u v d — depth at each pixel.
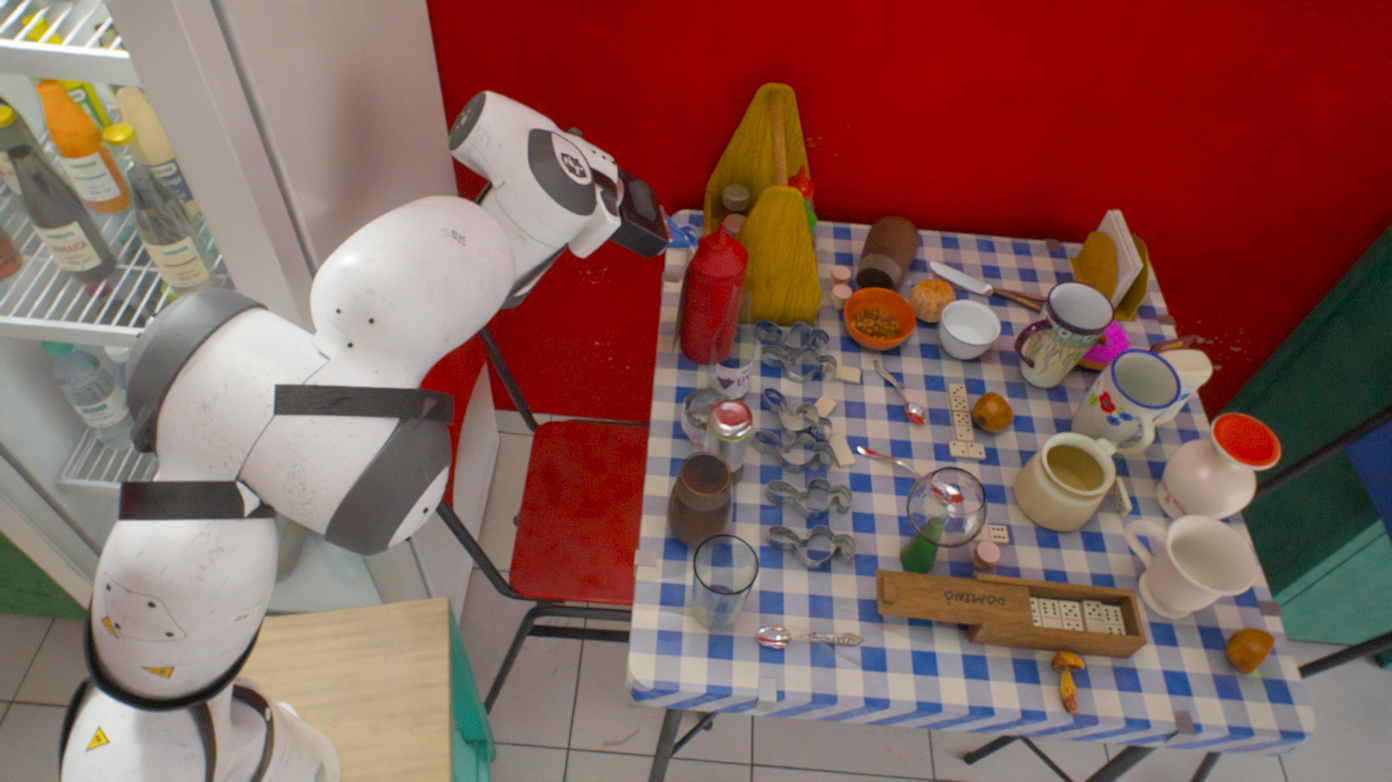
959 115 1.367
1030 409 1.307
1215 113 1.337
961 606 1.063
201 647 0.602
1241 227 1.501
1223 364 1.771
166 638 0.583
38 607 1.682
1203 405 1.875
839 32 1.273
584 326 1.802
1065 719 1.037
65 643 1.749
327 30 0.907
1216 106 1.328
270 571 0.609
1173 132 1.367
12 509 1.274
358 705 1.096
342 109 0.963
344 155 0.980
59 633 1.760
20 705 1.675
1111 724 1.037
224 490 0.575
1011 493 1.218
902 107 1.362
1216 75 1.289
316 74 0.890
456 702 1.387
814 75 1.329
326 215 0.946
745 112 1.387
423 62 1.232
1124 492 1.202
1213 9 1.213
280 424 0.568
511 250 0.722
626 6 1.263
